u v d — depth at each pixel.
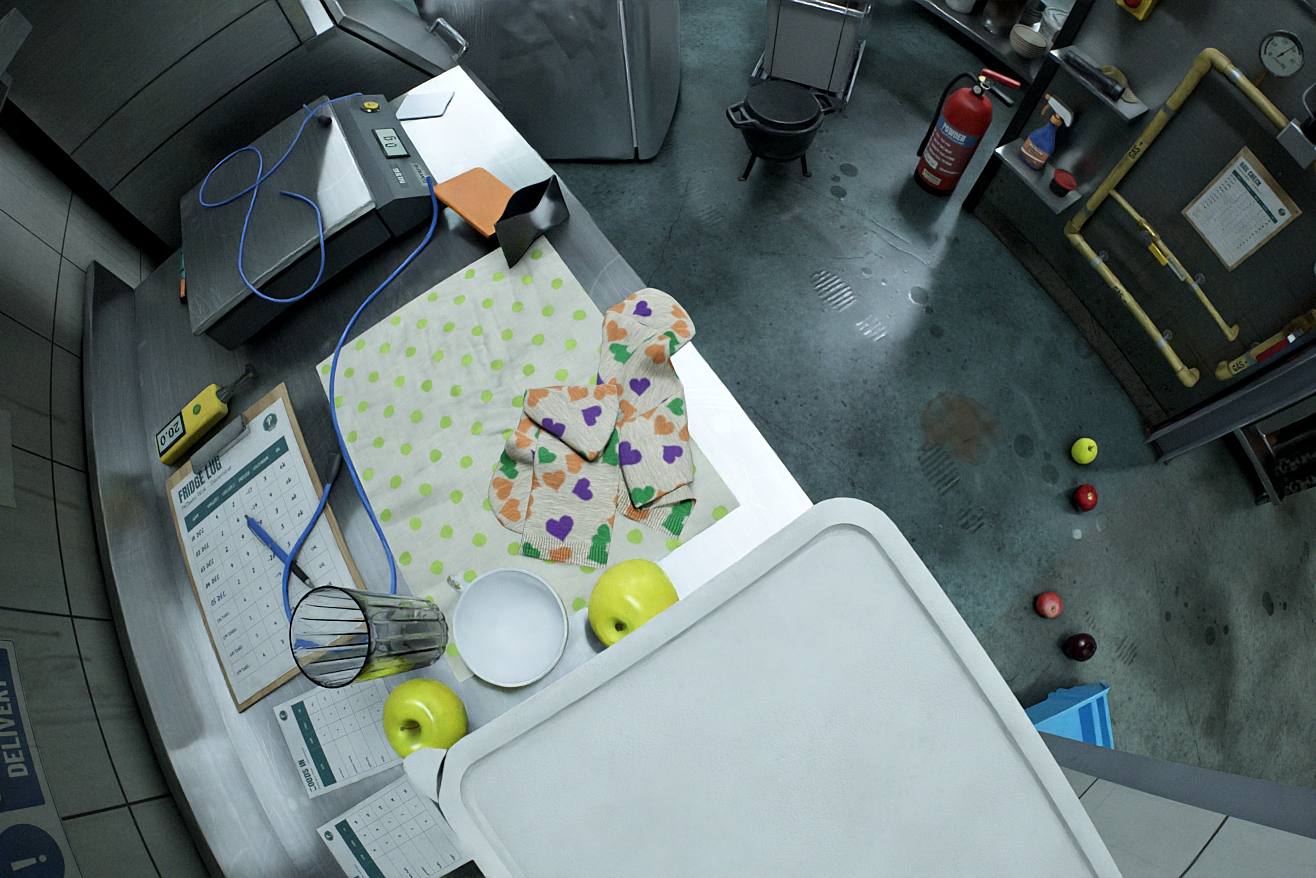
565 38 1.236
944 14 1.808
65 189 0.541
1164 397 1.257
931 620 0.283
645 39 1.241
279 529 0.517
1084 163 1.118
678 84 1.758
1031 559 1.280
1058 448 1.366
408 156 0.615
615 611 0.412
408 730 0.402
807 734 0.272
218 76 0.564
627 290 0.585
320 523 0.517
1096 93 0.860
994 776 0.255
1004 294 1.521
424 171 0.612
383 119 0.646
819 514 0.302
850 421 1.419
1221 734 1.049
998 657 1.212
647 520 0.507
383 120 0.644
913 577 0.288
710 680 0.284
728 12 2.016
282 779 0.441
